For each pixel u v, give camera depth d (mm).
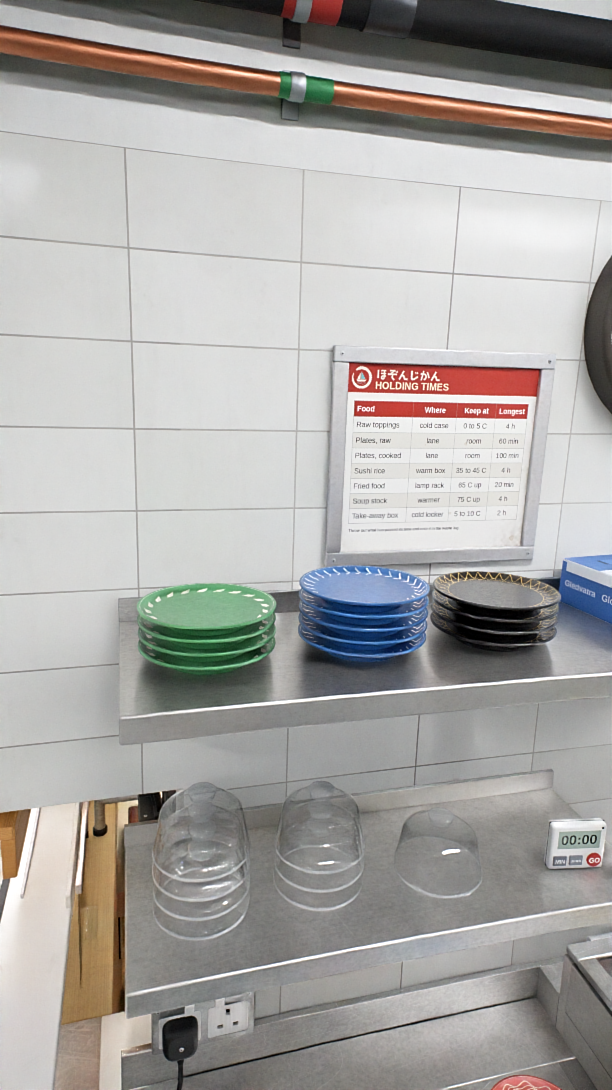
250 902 852
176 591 805
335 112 807
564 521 1016
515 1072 1074
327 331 862
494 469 961
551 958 1205
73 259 772
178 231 792
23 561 832
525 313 925
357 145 821
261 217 812
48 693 877
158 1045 996
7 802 896
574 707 1100
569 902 874
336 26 787
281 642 820
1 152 733
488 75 842
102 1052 1119
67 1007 1193
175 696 676
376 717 704
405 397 903
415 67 819
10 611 842
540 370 942
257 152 795
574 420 981
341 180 826
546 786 1109
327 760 1006
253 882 885
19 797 899
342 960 788
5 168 737
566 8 848
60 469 818
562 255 919
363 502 922
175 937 798
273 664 757
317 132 807
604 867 939
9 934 1068
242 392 852
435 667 764
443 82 831
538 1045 1117
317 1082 1047
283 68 783
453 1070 1072
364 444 904
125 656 766
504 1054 1100
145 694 678
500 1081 1040
